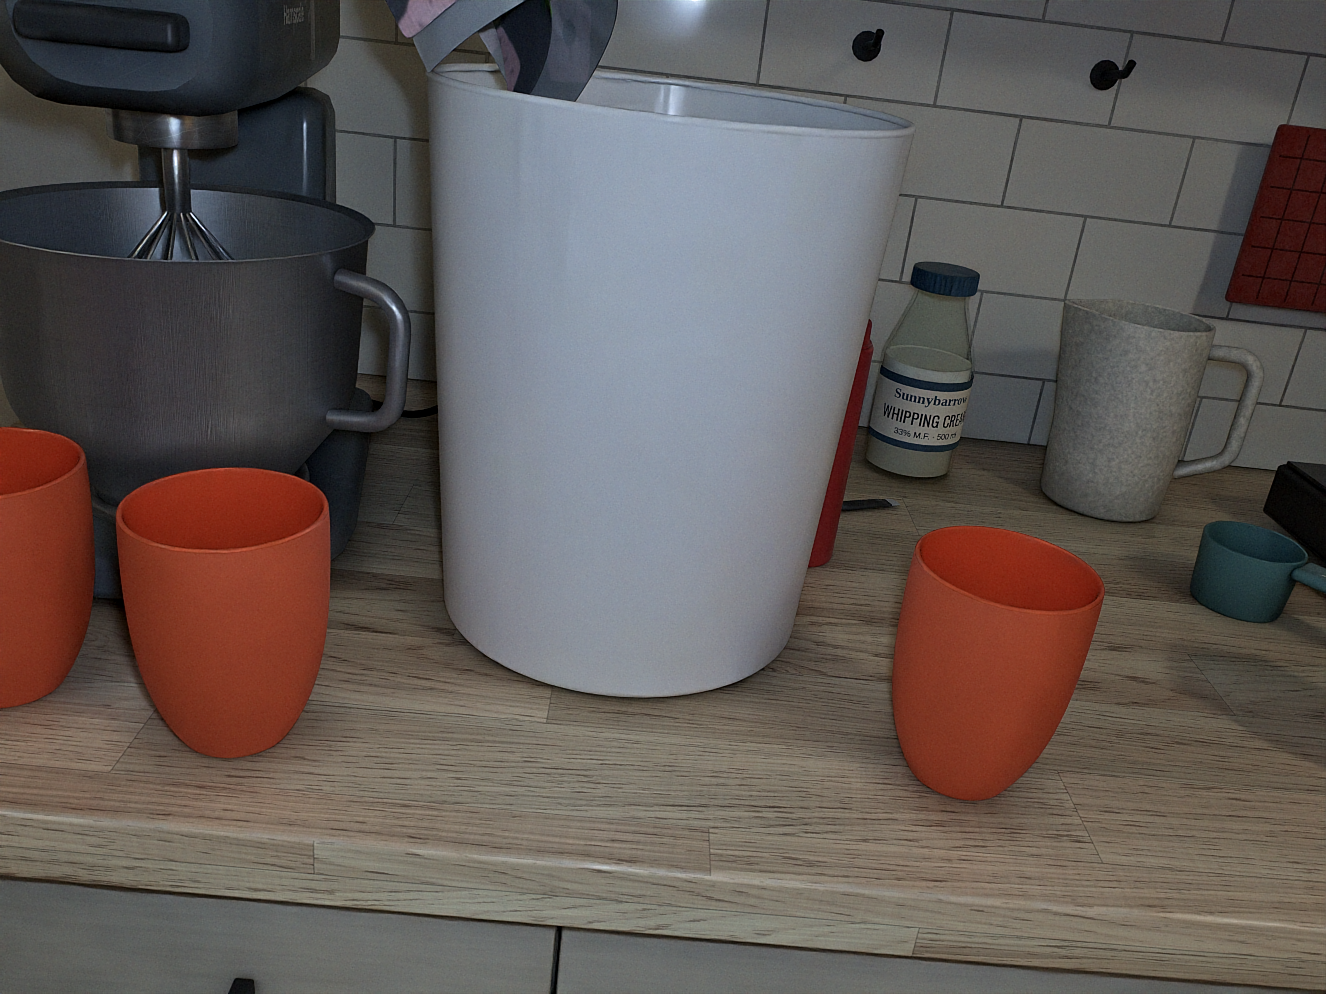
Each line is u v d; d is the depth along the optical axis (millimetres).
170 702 496
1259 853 544
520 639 599
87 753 517
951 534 565
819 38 920
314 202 733
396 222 982
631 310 503
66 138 964
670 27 917
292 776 519
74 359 575
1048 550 559
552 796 526
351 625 643
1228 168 960
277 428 629
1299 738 643
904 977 543
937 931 502
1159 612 771
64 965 543
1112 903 501
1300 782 603
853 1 909
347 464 765
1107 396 875
